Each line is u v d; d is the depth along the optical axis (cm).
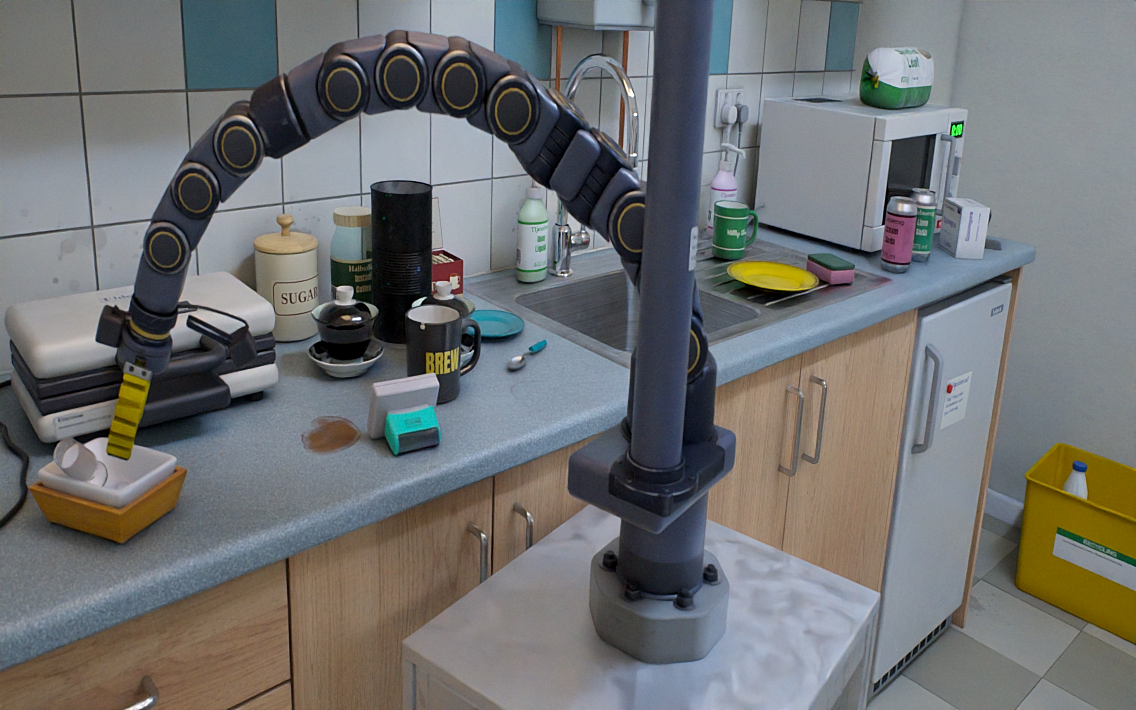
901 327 198.2
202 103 141.8
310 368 138.5
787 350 163.8
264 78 147.8
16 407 120.9
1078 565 271.3
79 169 131.7
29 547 93.0
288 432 119.1
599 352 150.7
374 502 107.0
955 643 260.0
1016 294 241.6
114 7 130.6
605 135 93.8
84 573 89.6
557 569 115.2
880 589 218.9
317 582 106.1
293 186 155.0
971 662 252.9
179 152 140.9
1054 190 297.8
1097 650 261.0
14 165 126.0
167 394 112.3
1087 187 290.3
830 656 103.1
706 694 96.3
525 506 127.7
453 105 87.9
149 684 92.7
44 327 111.2
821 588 114.9
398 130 167.0
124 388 91.0
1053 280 301.7
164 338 92.5
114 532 93.6
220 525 98.7
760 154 235.4
